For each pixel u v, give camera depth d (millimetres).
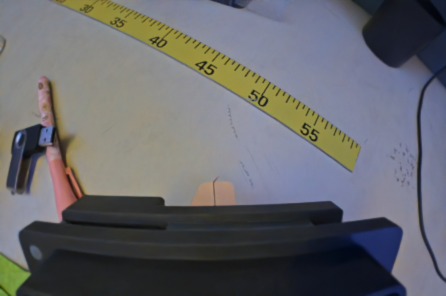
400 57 230
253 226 66
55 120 162
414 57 280
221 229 64
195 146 177
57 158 144
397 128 224
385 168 206
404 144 221
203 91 191
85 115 168
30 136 137
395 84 245
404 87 249
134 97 179
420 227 196
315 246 53
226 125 186
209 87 193
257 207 73
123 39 192
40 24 182
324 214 70
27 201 141
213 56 200
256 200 175
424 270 186
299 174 186
